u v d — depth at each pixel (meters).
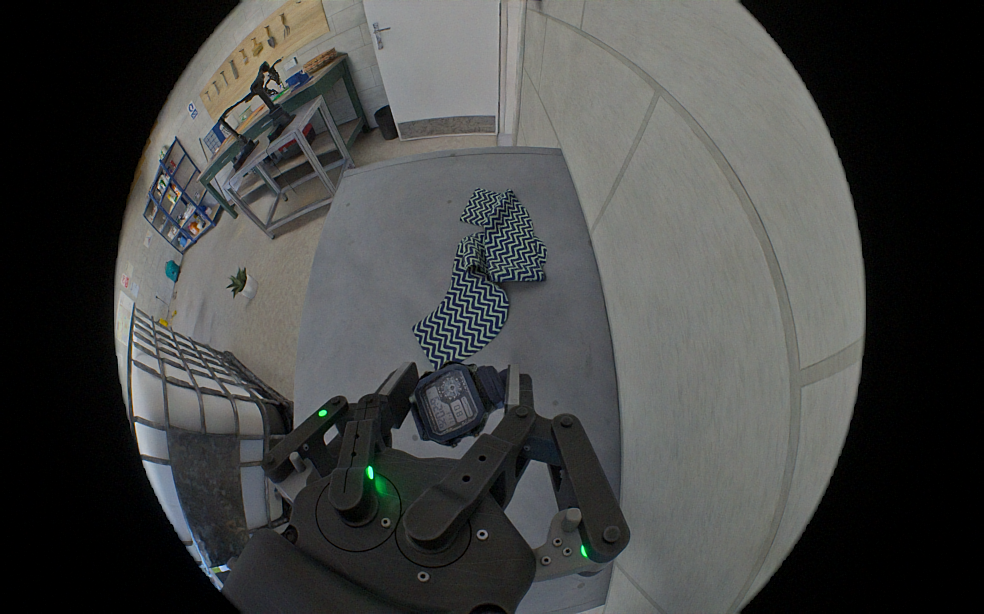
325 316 0.290
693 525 0.086
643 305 0.207
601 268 0.300
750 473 0.054
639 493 0.176
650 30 0.080
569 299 0.294
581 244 0.320
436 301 0.295
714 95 0.063
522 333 0.281
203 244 1.635
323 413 0.089
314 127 1.631
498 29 0.876
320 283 0.306
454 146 1.686
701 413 0.118
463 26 0.853
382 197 0.355
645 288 0.202
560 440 0.077
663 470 0.149
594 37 0.166
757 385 0.069
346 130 1.593
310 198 1.587
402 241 0.324
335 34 0.815
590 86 0.227
